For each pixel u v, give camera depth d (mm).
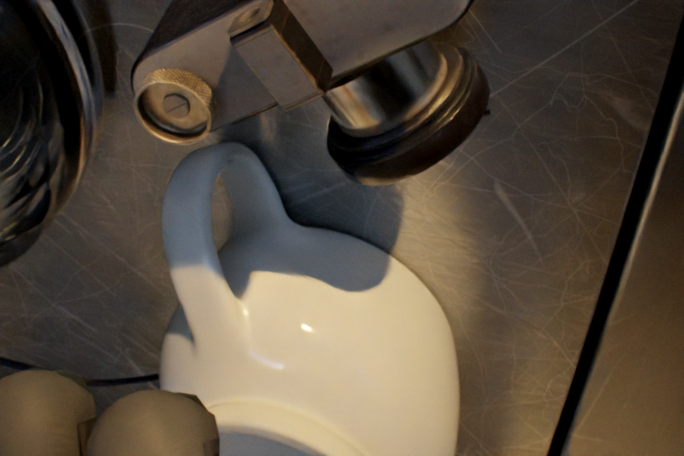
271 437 246
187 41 190
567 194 267
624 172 257
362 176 221
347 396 254
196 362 261
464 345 320
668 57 230
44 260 346
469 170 270
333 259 275
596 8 226
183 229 249
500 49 241
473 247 289
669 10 222
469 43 242
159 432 83
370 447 260
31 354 392
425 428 269
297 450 261
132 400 86
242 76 194
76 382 101
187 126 203
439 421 275
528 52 239
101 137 297
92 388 397
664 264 277
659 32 226
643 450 338
